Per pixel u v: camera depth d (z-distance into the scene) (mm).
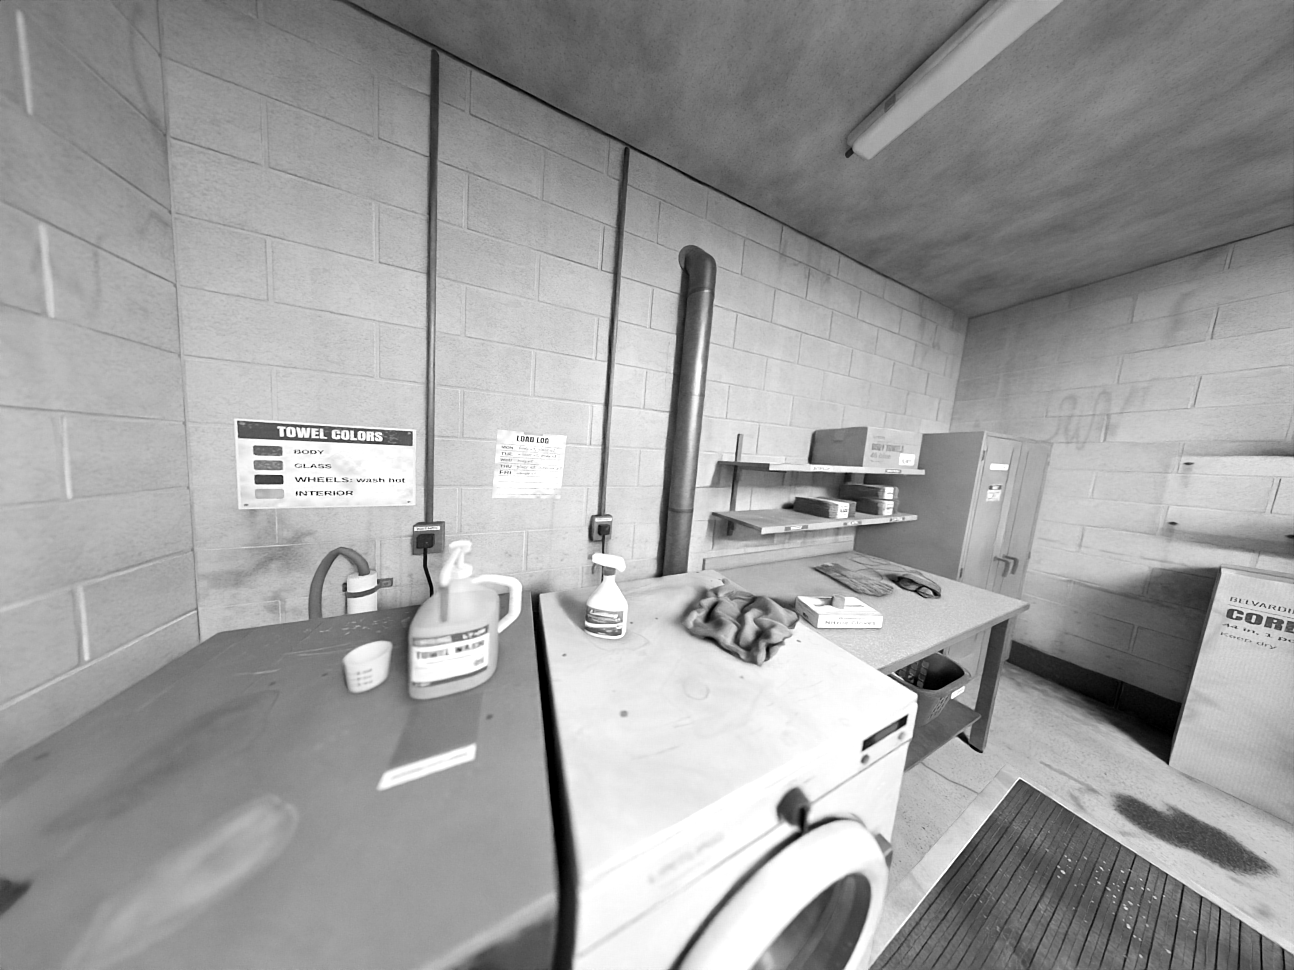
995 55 687
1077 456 1604
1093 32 686
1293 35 677
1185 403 1349
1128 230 1231
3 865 299
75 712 519
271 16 653
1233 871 881
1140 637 1425
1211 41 692
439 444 873
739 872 417
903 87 782
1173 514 1364
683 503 1119
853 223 1259
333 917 276
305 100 688
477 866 314
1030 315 1771
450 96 791
